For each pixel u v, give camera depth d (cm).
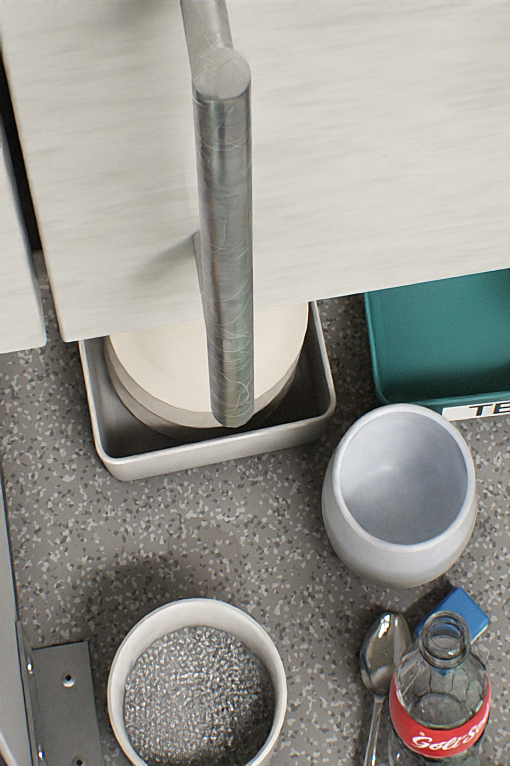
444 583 115.1
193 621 110.5
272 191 54.1
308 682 113.2
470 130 52.9
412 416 111.3
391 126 52.0
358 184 54.6
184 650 110.7
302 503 116.7
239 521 116.4
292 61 48.4
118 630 114.2
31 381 119.3
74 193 52.3
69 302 57.9
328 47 48.1
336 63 48.8
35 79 47.1
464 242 58.9
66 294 57.4
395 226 57.2
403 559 108.1
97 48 46.4
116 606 114.7
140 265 56.6
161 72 47.8
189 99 49.1
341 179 54.2
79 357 119.8
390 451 115.6
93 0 44.6
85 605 114.7
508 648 113.8
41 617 114.5
